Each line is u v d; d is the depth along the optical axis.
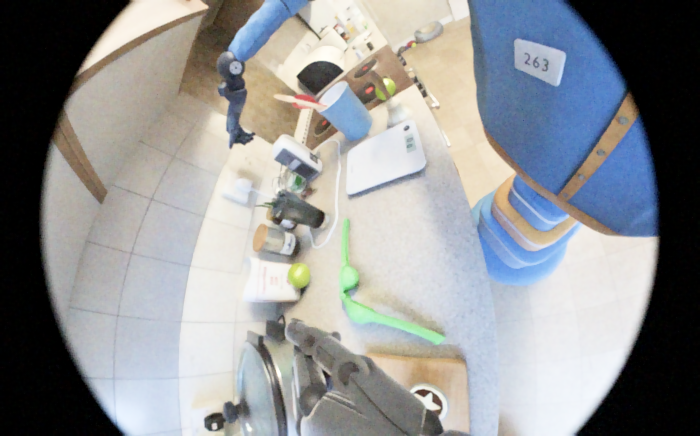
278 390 0.207
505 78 0.160
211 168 0.460
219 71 0.281
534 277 0.574
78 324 0.118
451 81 1.376
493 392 0.150
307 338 0.097
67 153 0.083
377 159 0.417
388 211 0.370
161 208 0.327
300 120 0.886
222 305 0.399
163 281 0.297
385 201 0.383
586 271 0.484
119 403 0.119
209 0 0.311
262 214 0.583
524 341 0.593
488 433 0.124
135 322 0.219
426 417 0.051
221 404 0.273
